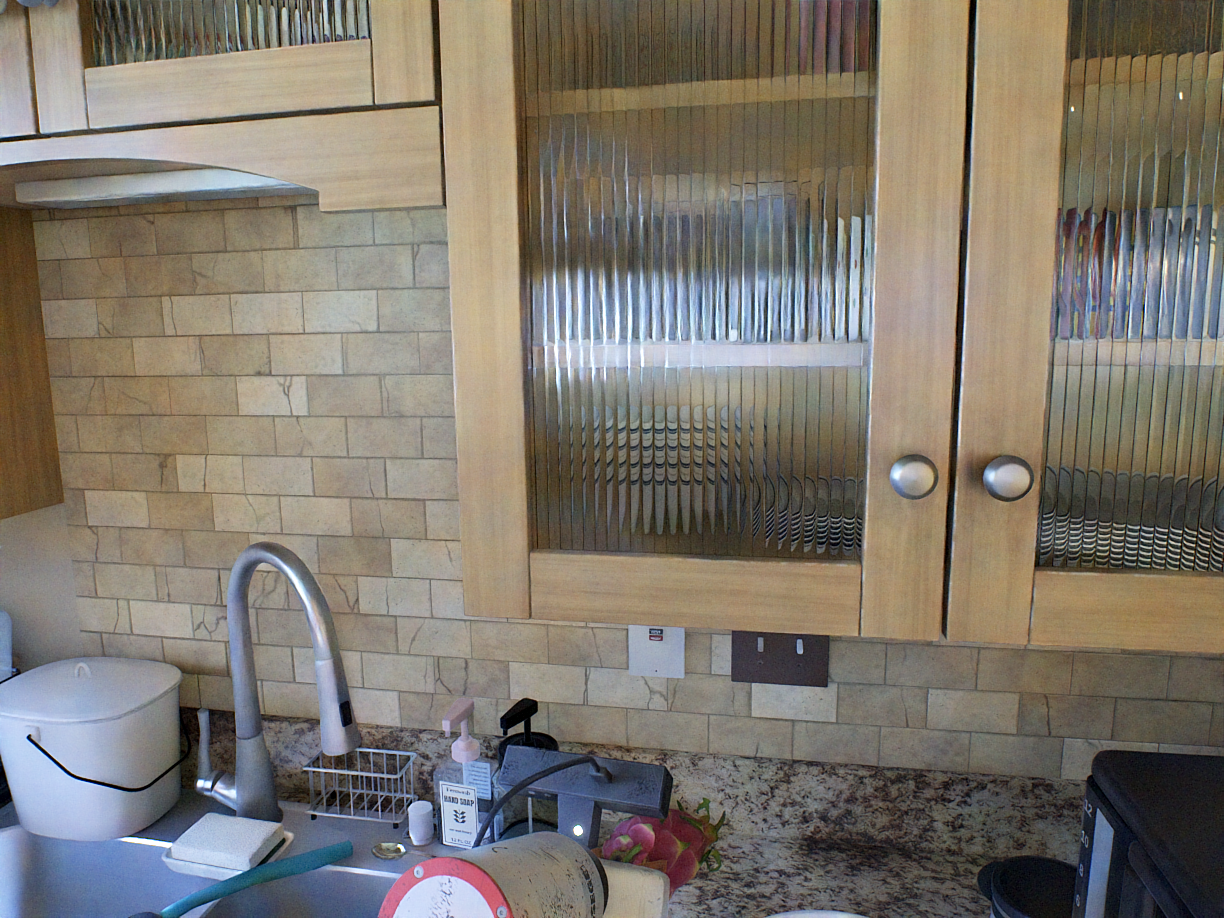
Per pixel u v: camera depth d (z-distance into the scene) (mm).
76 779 975
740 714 996
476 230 614
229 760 1137
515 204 605
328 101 620
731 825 1008
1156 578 561
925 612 595
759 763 988
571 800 565
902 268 561
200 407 1071
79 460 1121
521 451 634
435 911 400
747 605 620
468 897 397
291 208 1004
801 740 986
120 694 1002
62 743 965
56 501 1127
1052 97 527
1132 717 908
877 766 974
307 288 1016
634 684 1016
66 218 1068
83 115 661
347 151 625
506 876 411
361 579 1065
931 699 948
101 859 1015
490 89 595
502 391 630
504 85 593
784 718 987
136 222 1047
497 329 623
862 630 606
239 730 1005
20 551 1175
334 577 1072
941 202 550
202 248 1035
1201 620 559
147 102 649
